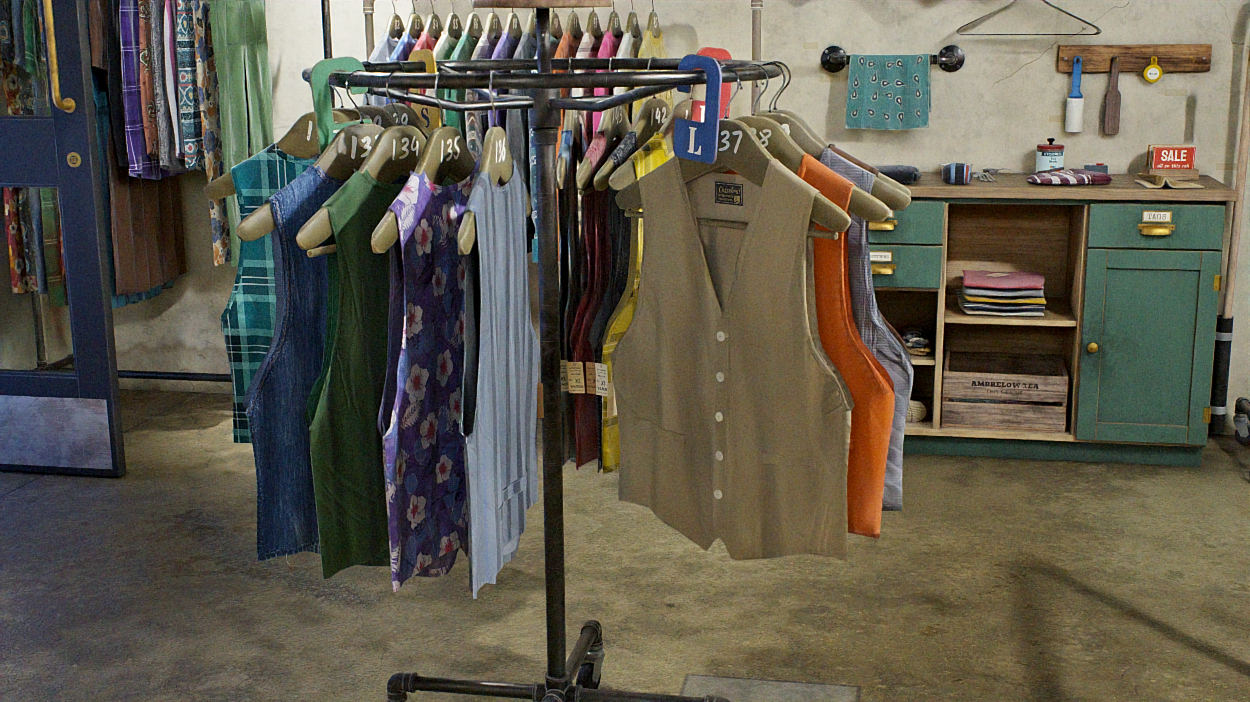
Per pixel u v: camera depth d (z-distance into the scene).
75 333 4.222
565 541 3.756
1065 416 4.355
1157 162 4.367
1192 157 4.351
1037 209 4.594
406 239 1.935
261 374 2.059
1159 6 4.412
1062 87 4.515
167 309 5.252
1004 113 4.564
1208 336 4.186
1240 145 4.125
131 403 5.155
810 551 2.158
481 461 1.957
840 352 2.192
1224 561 3.579
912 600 3.358
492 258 1.972
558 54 4.244
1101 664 3.019
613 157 2.578
